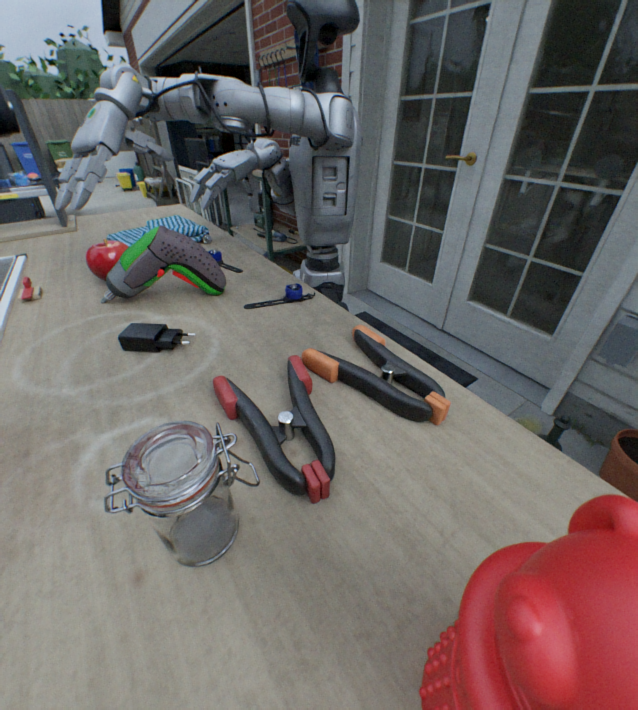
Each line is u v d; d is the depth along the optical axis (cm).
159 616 17.0
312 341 39.8
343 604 17.7
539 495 23.1
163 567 19.1
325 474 22.0
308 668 15.4
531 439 27.4
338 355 37.4
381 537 20.8
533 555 9.1
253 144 68.2
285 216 292.3
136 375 34.0
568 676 6.2
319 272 83.3
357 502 22.7
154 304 47.6
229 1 274.4
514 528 21.2
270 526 21.3
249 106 48.7
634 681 5.5
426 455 26.1
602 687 5.8
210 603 17.6
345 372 32.2
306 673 15.3
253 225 294.1
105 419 28.8
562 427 119.6
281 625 16.9
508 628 7.0
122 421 28.7
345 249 235.9
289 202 84.2
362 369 31.9
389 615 17.3
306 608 17.5
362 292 248.6
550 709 6.5
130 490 14.7
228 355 37.2
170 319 43.9
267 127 52.4
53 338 39.8
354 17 55.9
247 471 24.7
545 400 145.5
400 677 15.2
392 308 227.4
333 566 19.3
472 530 21.1
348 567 19.3
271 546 20.2
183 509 15.3
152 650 15.8
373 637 16.5
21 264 59.6
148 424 28.4
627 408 119.5
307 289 52.3
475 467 25.1
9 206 388.7
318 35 59.2
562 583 7.3
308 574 18.9
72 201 44.0
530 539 20.6
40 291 50.4
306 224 73.7
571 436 134.0
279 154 72.6
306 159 64.3
